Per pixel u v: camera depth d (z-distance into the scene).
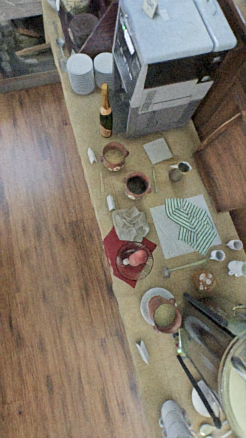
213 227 0.939
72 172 1.781
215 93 0.878
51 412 1.385
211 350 0.570
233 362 0.501
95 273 1.599
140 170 0.991
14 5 1.309
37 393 1.406
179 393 0.788
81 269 1.602
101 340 1.495
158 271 0.887
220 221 0.949
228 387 0.489
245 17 0.635
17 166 1.774
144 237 0.917
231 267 0.862
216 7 0.602
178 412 0.718
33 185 1.741
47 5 1.205
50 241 1.641
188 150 1.025
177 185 0.981
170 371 0.803
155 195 0.965
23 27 1.716
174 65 0.703
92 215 1.702
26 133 1.849
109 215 0.935
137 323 0.837
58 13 1.101
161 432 0.757
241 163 0.793
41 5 1.346
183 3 0.625
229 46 0.611
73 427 1.371
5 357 1.447
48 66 1.842
